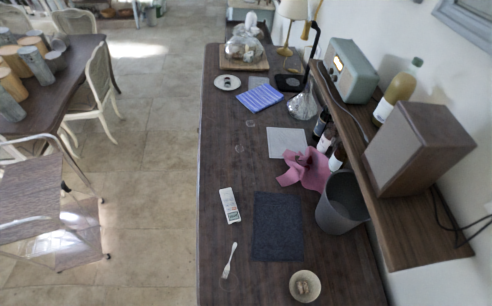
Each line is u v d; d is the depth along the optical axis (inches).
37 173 50.02
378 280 34.23
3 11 81.69
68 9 82.75
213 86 57.43
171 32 148.43
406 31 29.69
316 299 32.14
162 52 132.63
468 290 22.03
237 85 57.59
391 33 32.71
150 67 122.86
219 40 145.77
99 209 74.55
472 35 20.25
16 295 56.83
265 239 36.81
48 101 61.11
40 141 65.22
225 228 37.38
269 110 54.20
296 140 49.63
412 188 23.37
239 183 42.41
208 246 35.42
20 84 58.63
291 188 42.84
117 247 68.26
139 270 65.29
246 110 53.45
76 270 62.39
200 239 35.92
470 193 22.02
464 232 22.58
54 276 60.53
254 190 41.89
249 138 48.71
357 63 30.52
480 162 20.99
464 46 22.03
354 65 30.06
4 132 53.14
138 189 80.71
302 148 48.53
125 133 94.58
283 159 46.45
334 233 37.43
